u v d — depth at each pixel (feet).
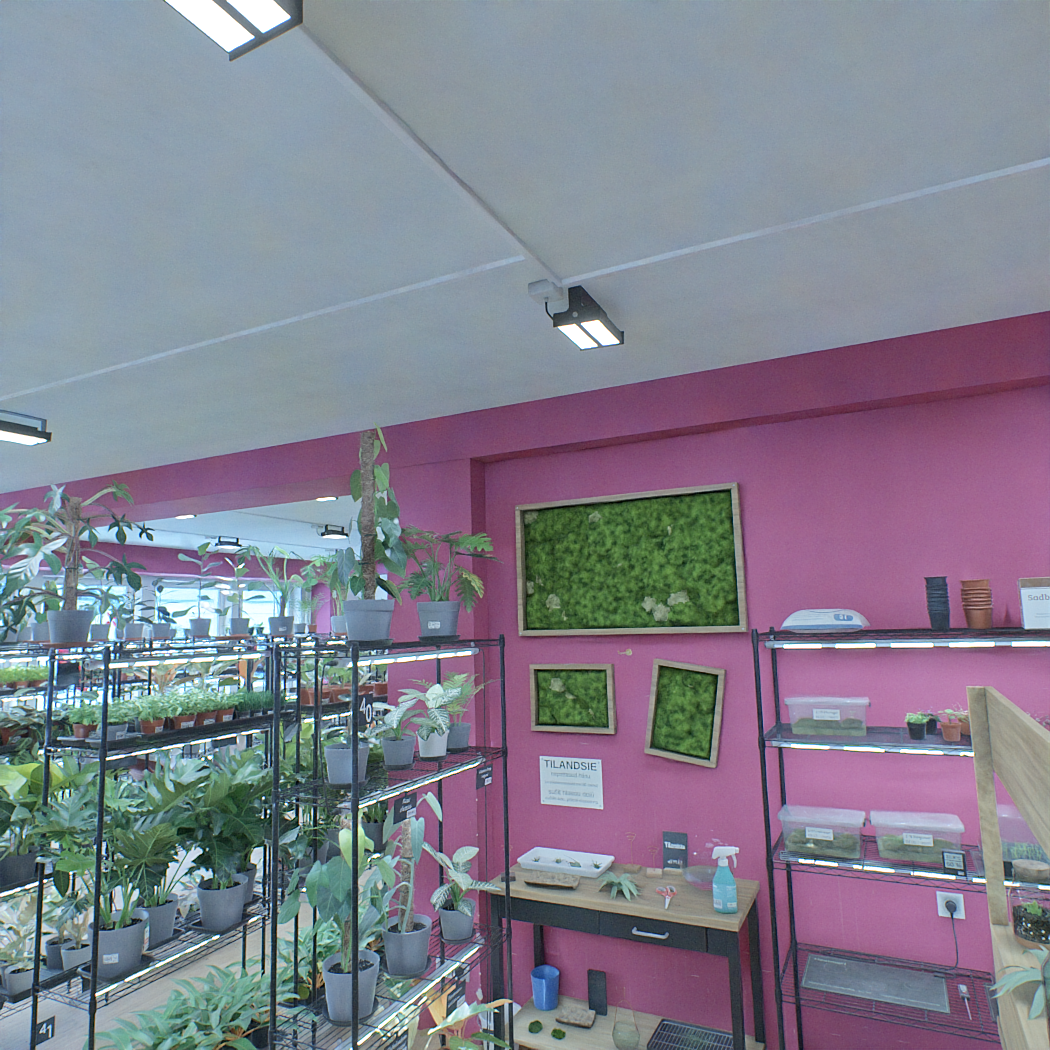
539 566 11.360
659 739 10.313
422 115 4.929
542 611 11.285
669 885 9.571
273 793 7.397
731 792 9.920
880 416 9.555
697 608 10.296
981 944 8.528
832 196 6.023
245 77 4.546
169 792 8.703
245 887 9.815
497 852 11.367
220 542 26.478
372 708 7.323
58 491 12.425
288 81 4.589
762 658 9.911
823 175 5.731
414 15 4.118
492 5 4.066
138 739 8.794
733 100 4.869
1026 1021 4.298
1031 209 6.304
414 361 9.527
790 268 7.256
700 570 10.264
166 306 7.714
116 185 5.605
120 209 5.924
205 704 9.448
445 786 11.365
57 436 12.648
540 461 11.698
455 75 4.578
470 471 11.730
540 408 11.271
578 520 11.269
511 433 11.456
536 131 5.122
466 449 11.797
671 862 10.073
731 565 10.090
